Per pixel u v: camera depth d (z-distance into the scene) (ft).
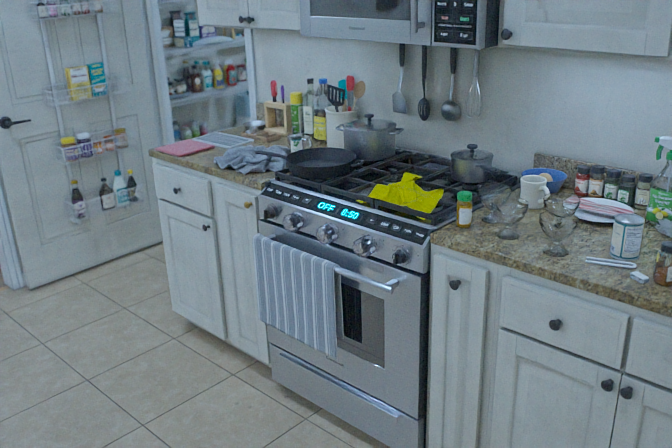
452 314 6.549
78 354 10.175
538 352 5.952
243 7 8.955
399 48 8.569
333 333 7.463
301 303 7.722
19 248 11.945
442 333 6.700
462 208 6.491
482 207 7.096
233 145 9.687
